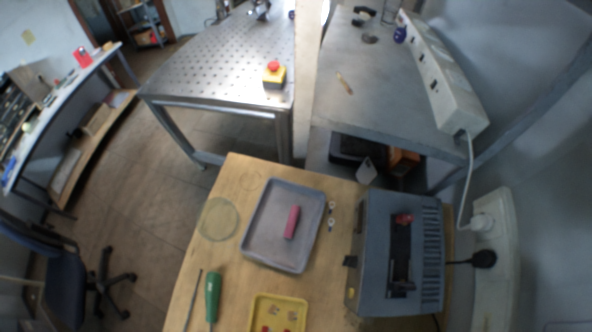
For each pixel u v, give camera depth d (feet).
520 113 0.693
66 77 2.877
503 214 0.680
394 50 1.685
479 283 0.695
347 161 2.242
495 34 0.829
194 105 2.107
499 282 0.556
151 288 2.769
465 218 1.122
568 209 0.302
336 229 1.177
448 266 1.009
